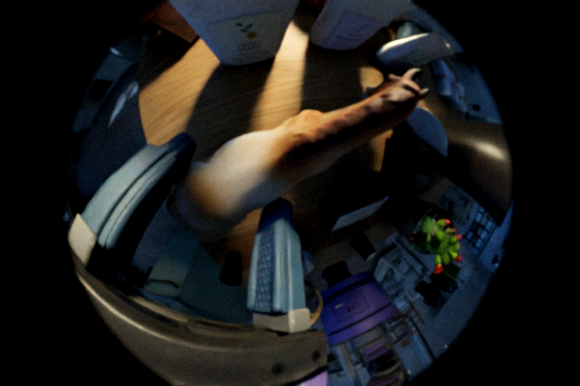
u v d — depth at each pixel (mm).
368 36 76
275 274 52
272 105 156
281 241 66
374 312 295
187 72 109
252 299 54
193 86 122
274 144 65
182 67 103
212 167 62
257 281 62
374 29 58
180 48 84
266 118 162
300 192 212
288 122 76
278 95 152
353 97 164
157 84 100
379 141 199
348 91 159
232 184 64
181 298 367
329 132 50
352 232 273
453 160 155
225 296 702
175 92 118
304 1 71
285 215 81
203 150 162
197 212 64
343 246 287
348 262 1684
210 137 157
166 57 82
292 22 99
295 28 106
